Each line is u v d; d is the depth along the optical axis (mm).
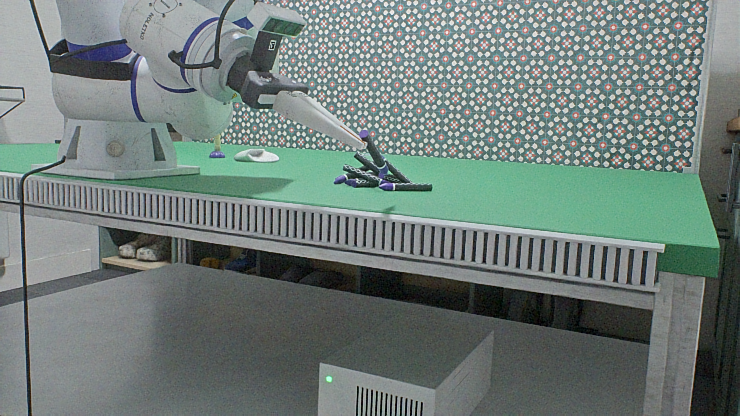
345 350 1287
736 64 2333
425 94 2111
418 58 2108
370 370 1188
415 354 1280
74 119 958
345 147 2269
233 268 3061
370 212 782
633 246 625
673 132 1789
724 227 2407
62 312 1910
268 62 799
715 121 2383
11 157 1395
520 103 1973
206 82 795
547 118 1941
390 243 747
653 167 1822
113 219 1008
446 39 2058
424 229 728
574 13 1874
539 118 1952
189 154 1752
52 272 3136
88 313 1911
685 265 634
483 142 2039
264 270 2933
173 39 794
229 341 1719
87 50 846
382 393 1162
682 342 652
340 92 2254
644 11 1790
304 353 1653
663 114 1796
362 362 1226
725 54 2346
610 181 1382
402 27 2122
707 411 1943
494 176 1394
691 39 1745
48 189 1015
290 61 2334
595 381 1543
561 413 1362
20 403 1310
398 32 2131
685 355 652
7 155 1450
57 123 3096
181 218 889
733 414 1363
